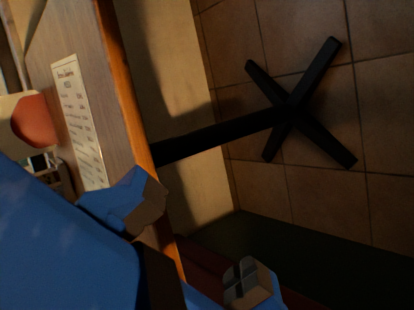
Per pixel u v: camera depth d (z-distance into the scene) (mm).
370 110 904
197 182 1499
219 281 992
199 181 1505
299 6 984
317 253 1065
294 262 1046
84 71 486
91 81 472
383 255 969
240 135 942
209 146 884
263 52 1164
